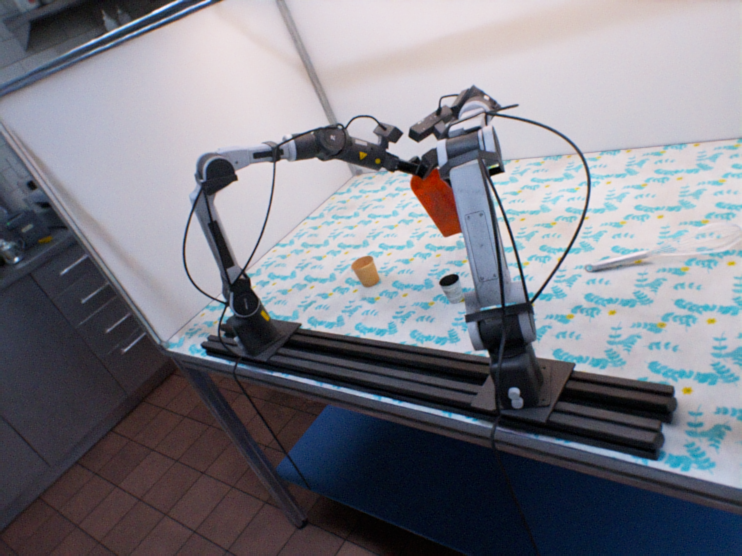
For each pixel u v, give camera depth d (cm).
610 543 136.9
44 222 298.4
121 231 156.8
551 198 151.7
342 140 129.4
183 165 169.3
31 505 275.2
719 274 106.7
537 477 158.2
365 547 188.9
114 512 248.9
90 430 288.8
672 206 129.0
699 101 141.2
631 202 136.3
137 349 304.4
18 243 277.9
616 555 134.2
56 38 317.7
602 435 84.4
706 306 101.5
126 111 156.3
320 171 208.9
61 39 319.6
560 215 143.3
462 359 107.9
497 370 84.6
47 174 142.8
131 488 257.6
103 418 293.2
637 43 140.9
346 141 129.0
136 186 159.3
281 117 194.8
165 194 165.6
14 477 265.0
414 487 170.7
